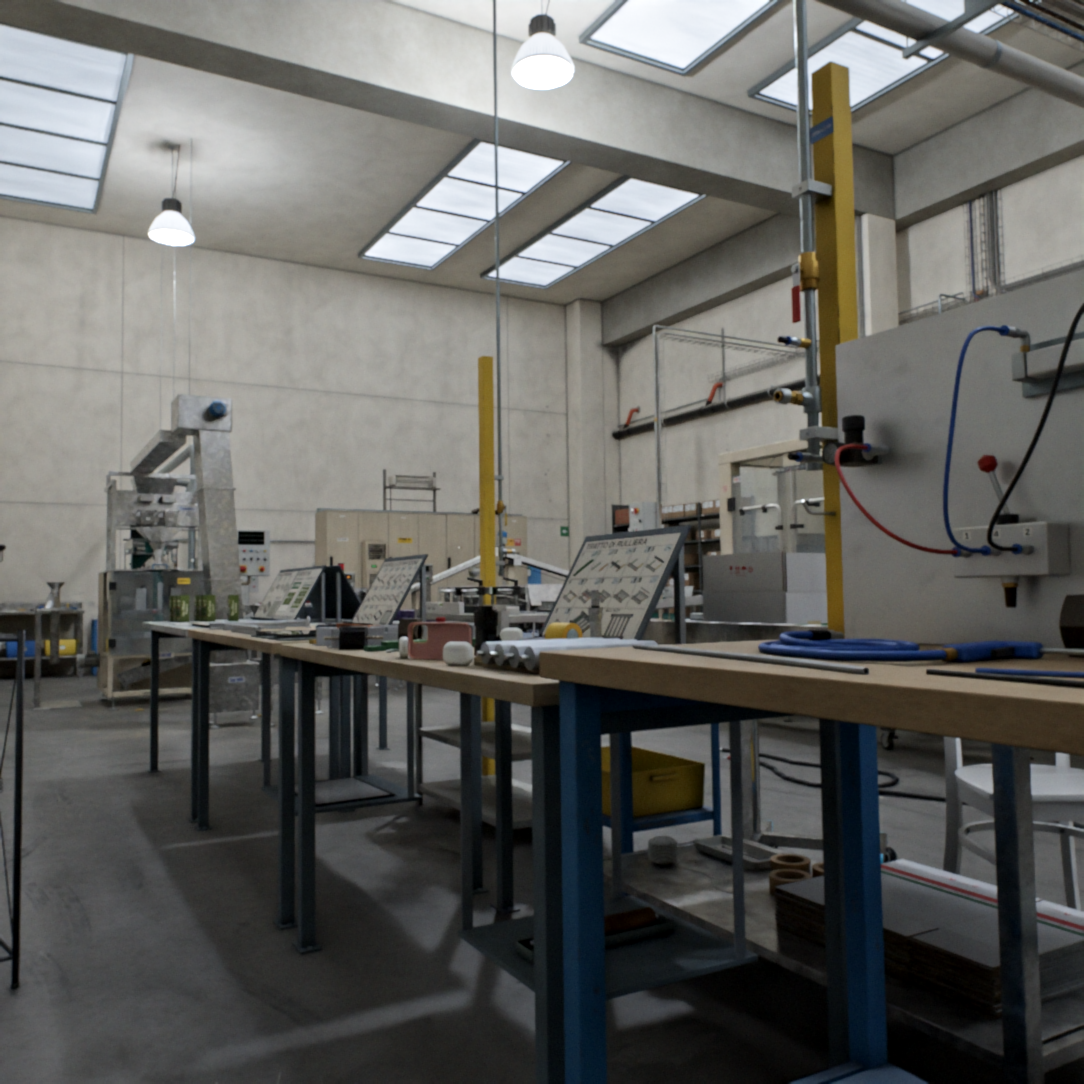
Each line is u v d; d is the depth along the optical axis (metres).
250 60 7.513
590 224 12.889
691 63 8.955
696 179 9.794
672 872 2.717
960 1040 1.701
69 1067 1.996
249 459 13.731
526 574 12.885
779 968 2.469
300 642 2.863
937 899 2.159
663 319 14.817
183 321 13.390
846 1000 1.754
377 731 6.865
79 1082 1.934
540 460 16.102
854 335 1.697
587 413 16.081
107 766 5.578
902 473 1.483
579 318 16.115
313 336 14.296
